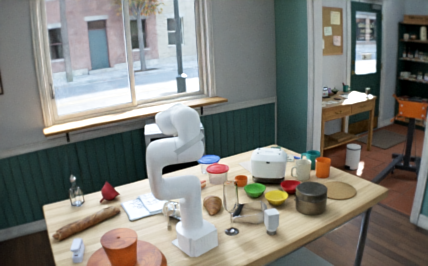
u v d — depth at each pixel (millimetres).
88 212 1510
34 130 2667
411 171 3447
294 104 3748
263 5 3580
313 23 3234
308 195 1373
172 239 1292
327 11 4101
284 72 3774
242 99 3739
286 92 3819
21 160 2649
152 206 1524
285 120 3936
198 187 1168
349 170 3847
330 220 1349
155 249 1187
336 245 2512
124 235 1104
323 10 4059
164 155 988
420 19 4652
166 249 1230
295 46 3530
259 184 1633
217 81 3515
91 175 3032
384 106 5339
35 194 2779
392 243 2434
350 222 2803
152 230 1358
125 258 1060
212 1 3252
